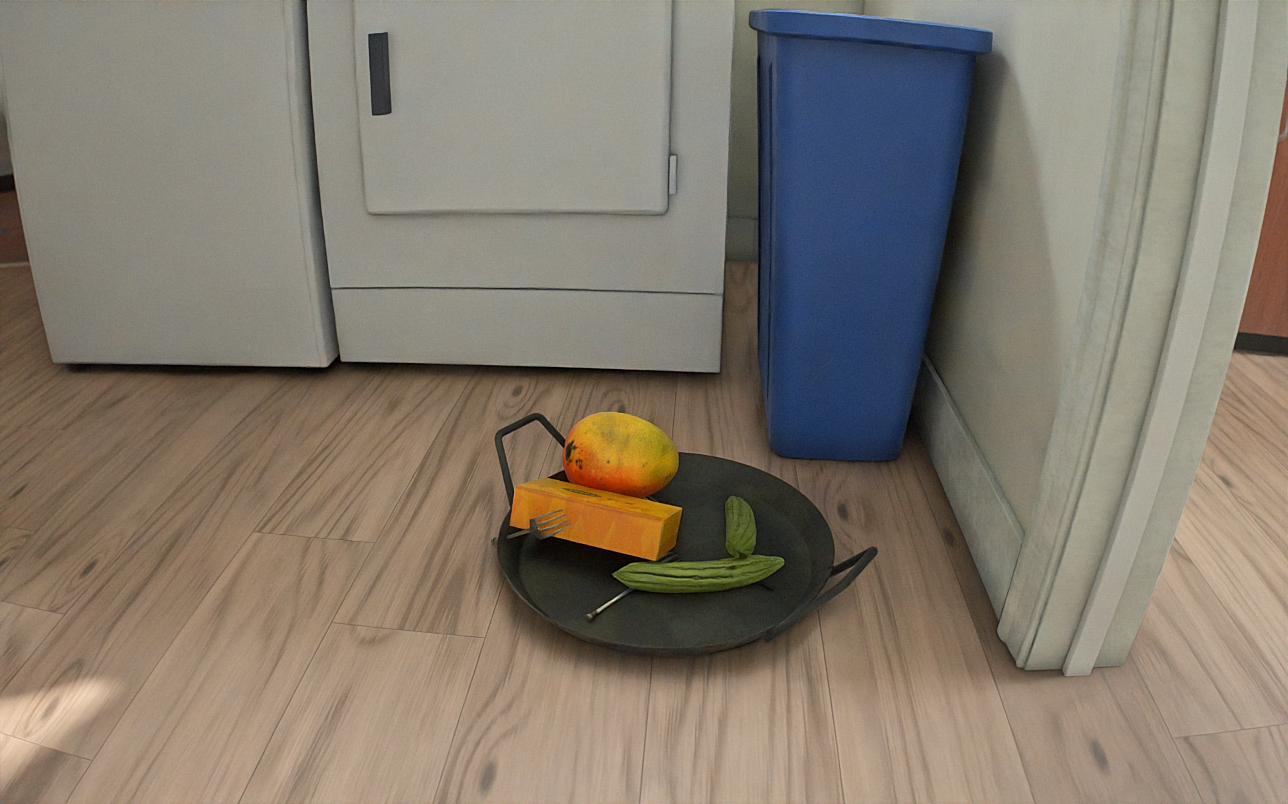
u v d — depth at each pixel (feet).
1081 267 2.425
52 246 4.434
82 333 4.709
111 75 3.940
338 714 2.503
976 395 3.471
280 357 4.722
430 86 3.982
